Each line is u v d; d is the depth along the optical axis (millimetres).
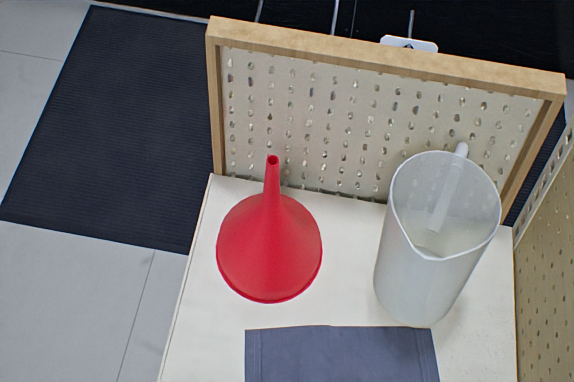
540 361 735
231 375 781
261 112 865
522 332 814
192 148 2227
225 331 810
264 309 827
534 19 2314
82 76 2372
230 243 826
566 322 681
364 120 843
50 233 2043
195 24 2541
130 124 2269
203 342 801
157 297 1948
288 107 842
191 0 2505
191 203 2114
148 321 1908
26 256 1998
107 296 1942
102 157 2191
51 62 2411
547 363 714
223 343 801
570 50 2385
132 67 2406
